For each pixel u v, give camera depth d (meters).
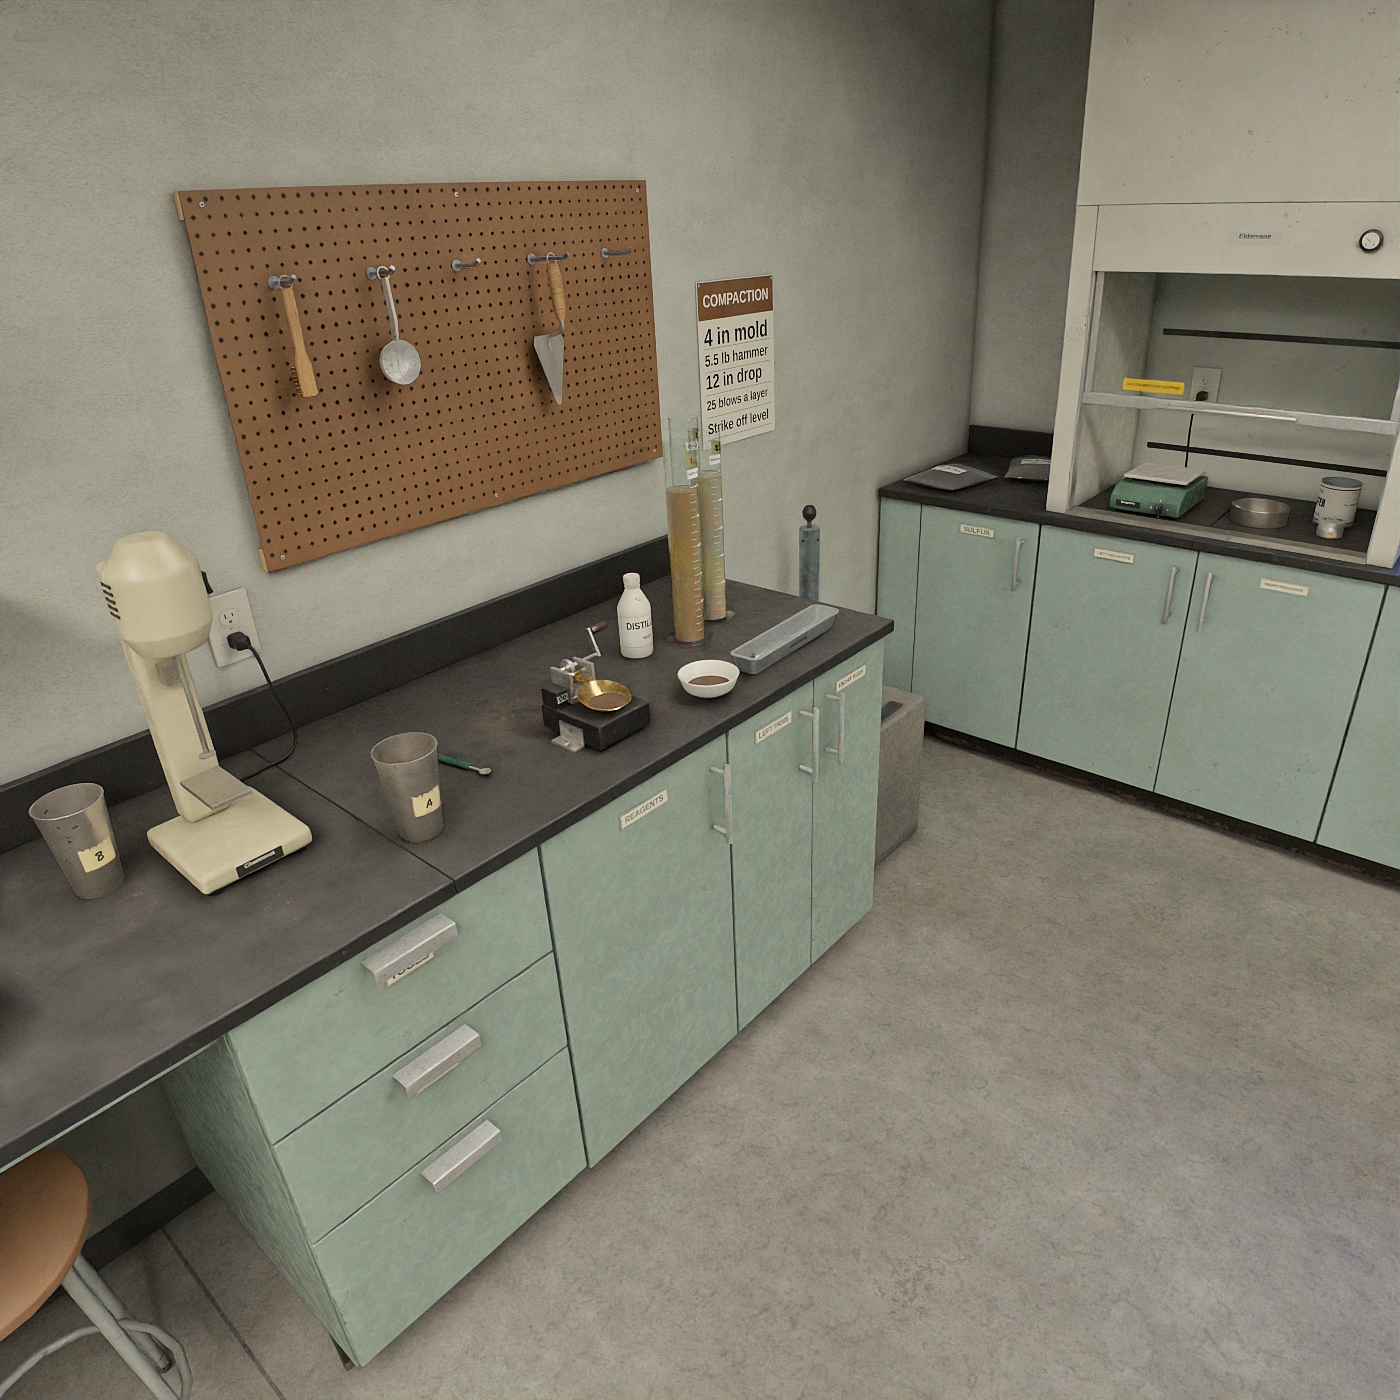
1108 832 2.900
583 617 2.213
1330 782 2.545
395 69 1.595
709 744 1.745
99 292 1.360
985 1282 1.686
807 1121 2.021
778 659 1.943
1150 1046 2.151
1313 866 2.699
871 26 2.503
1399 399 2.170
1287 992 2.273
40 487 1.371
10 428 1.322
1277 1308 1.605
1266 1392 1.485
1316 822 2.605
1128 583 2.715
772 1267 1.733
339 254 1.591
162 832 1.406
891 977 2.395
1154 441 3.063
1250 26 2.067
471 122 1.729
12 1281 1.105
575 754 1.646
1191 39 2.150
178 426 1.495
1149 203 2.342
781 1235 1.790
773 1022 2.278
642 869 1.692
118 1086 1.041
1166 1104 2.007
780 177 2.395
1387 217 2.039
